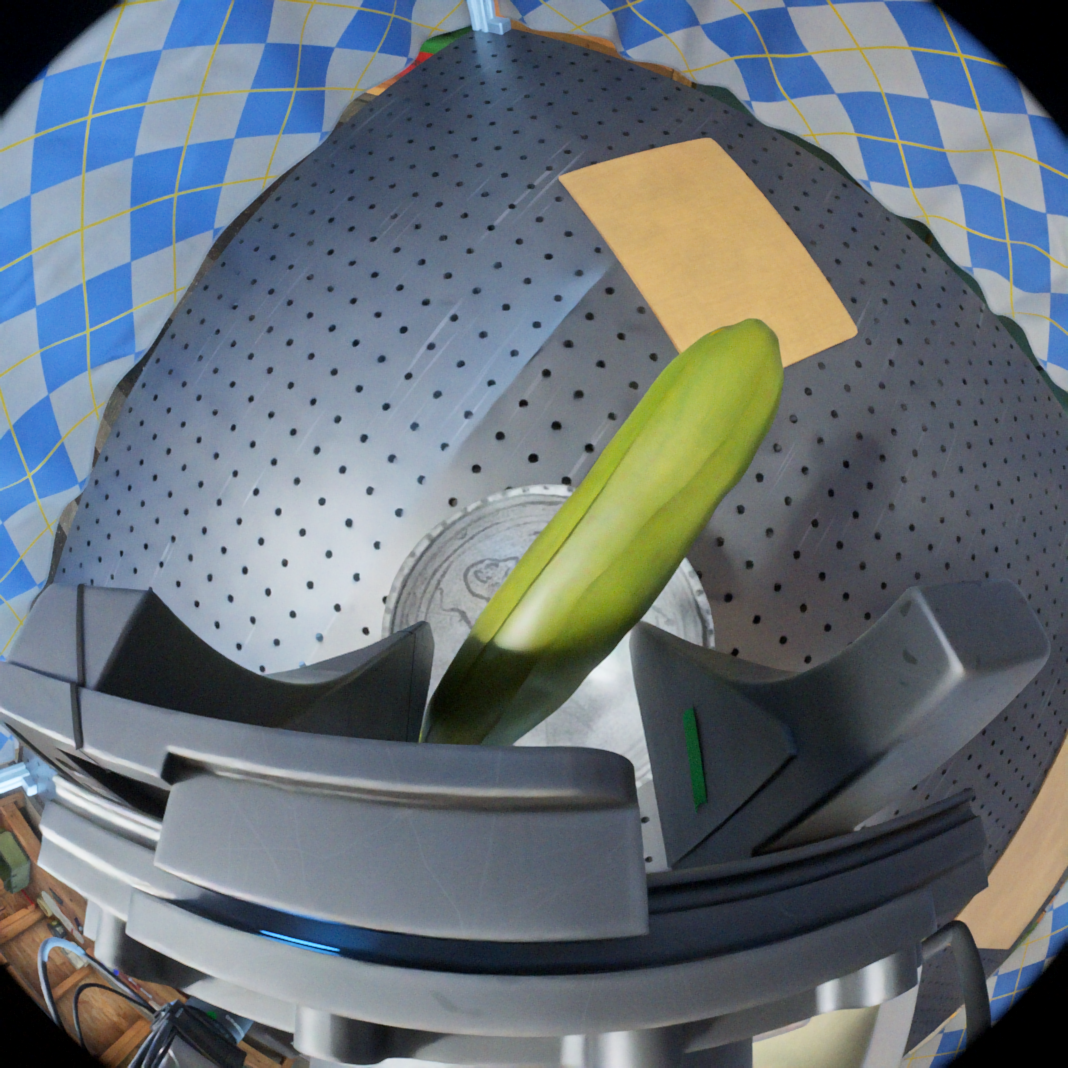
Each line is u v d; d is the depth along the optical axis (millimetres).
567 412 322
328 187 341
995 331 298
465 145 334
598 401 321
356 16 242
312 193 342
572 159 328
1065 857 255
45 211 163
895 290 307
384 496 329
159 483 343
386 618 267
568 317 324
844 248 311
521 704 127
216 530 337
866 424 308
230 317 343
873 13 125
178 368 345
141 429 347
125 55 117
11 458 247
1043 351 277
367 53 295
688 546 127
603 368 322
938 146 199
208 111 224
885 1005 80
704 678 87
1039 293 229
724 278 313
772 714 62
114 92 139
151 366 348
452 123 336
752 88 292
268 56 216
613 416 330
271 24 190
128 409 349
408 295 332
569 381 323
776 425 313
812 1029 106
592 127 328
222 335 343
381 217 336
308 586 333
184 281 340
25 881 964
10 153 97
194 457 341
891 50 153
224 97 223
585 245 325
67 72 88
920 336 305
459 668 133
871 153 269
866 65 185
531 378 325
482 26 331
